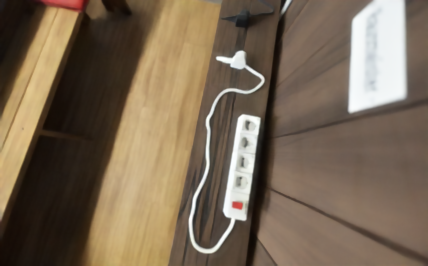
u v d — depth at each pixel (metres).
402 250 0.150
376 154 0.183
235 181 0.415
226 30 0.517
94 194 1.183
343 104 0.241
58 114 1.278
